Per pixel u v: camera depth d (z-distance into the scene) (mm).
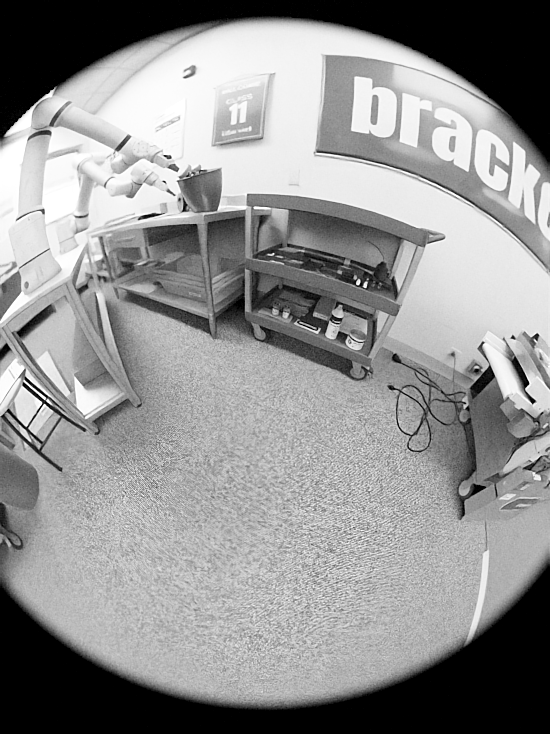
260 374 1092
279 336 1331
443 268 778
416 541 457
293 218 1062
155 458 719
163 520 542
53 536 286
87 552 325
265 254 981
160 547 459
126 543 429
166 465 706
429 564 349
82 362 738
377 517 577
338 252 1087
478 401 634
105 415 817
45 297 327
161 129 720
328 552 495
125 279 1577
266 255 955
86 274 2145
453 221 566
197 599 326
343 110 393
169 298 1262
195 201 709
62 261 603
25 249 236
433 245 735
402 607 223
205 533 535
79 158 373
